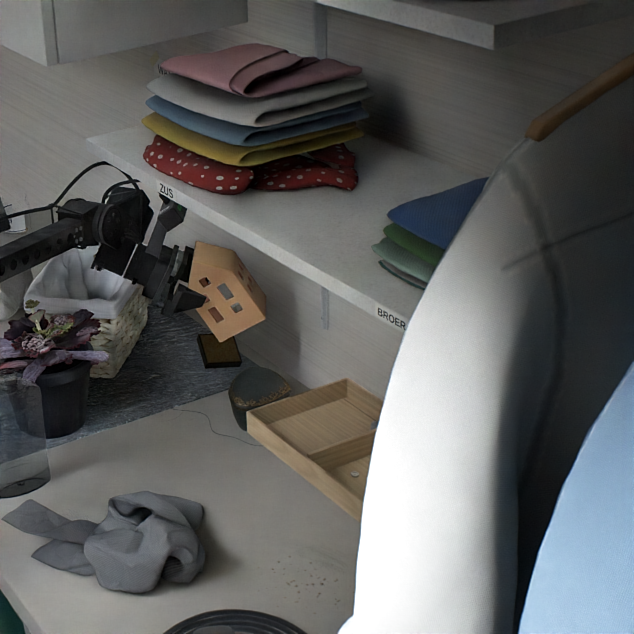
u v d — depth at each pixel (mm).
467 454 725
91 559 1636
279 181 1579
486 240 698
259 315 1923
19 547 1739
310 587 1601
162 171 1648
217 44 2032
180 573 1604
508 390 708
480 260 701
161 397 2051
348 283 1331
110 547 1617
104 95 2459
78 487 1853
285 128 1576
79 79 2545
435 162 1610
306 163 1609
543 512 755
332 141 1591
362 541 834
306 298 1983
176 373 2115
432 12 954
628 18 1294
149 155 1683
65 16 1807
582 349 715
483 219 699
